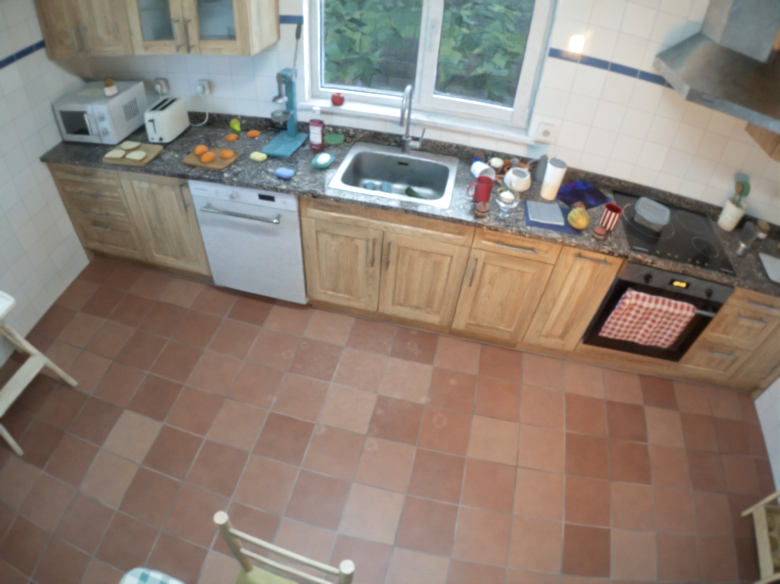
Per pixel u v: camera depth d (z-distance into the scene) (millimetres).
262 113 2445
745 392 2329
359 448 2076
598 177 2208
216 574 1597
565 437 2143
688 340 2035
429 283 2261
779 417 2001
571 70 1890
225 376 2318
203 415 2140
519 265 2045
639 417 2224
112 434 2004
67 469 1833
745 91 1357
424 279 2251
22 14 1774
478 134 2248
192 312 2622
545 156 2115
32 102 2063
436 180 2303
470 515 1853
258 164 2157
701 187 2077
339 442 2093
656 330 1957
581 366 2472
